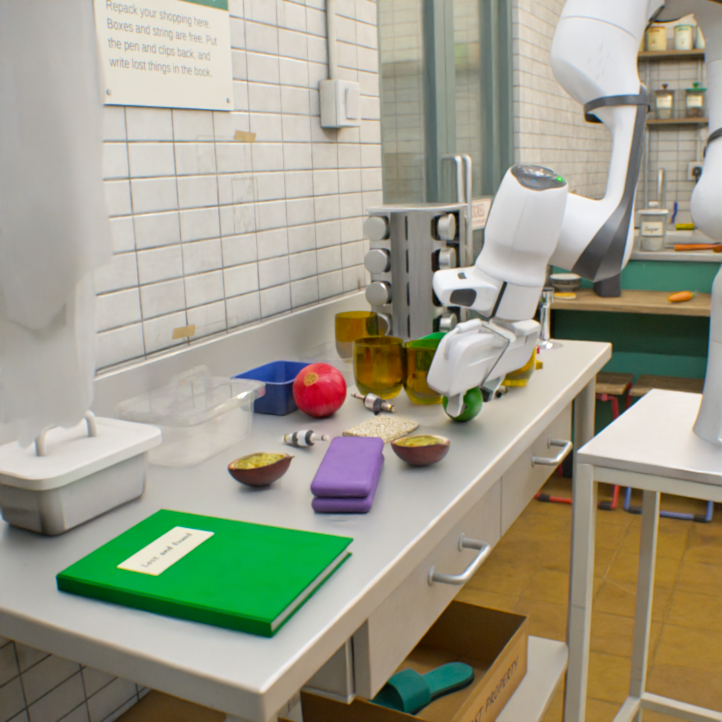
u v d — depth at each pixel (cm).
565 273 312.8
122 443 86.2
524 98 273.5
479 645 167.3
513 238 98.7
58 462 81.4
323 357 155.8
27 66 42.2
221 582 68.3
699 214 106.3
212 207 131.4
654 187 419.0
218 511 86.7
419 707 151.2
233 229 136.8
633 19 102.2
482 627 166.0
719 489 105.3
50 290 46.4
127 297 115.9
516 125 271.3
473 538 101.8
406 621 84.8
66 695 110.1
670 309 267.2
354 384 135.6
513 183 97.8
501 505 111.4
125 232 114.5
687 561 252.7
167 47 117.7
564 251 105.6
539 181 97.2
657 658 203.2
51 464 80.9
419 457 95.4
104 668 63.0
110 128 110.1
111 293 113.1
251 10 135.8
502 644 164.5
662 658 203.0
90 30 41.6
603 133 389.2
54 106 42.8
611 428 124.7
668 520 282.7
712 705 183.2
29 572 73.9
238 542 75.7
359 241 176.6
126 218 114.4
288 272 152.8
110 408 110.1
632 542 267.8
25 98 42.5
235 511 86.6
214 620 64.2
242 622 63.2
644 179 417.3
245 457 94.4
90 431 89.0
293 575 69.1
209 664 59.2
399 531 80.4
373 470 88.1
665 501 298.8
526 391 127.7
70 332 48.7
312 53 153.9
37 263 45.8
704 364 297.0
